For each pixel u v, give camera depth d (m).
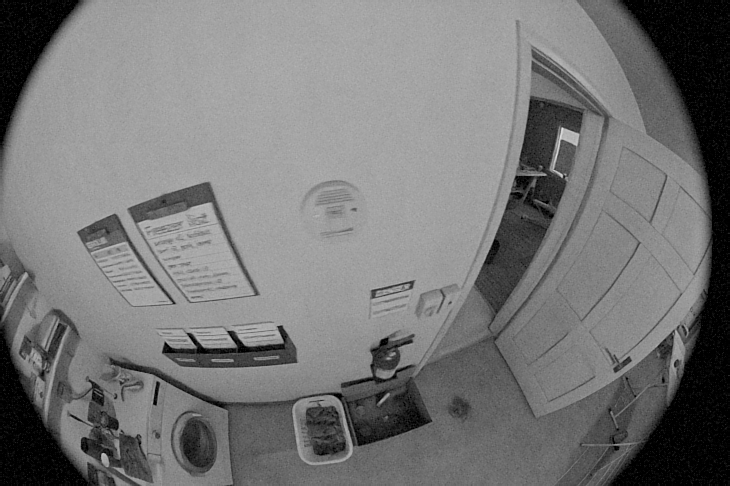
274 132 0.305
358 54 0.254
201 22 0.154
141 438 0.321
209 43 0.184
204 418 0.821
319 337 0.699
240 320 0.560
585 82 0.275
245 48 0.209
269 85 0.257
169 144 0.258
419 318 0.696
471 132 0.370
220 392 1.001
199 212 0.336
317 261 0.485
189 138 0.266
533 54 0.271
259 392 1.044
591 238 0.678
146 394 0.530
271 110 0.282
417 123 0.343
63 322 0.355
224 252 0.402
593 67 0.237
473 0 0.185
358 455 0.966
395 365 0.759
